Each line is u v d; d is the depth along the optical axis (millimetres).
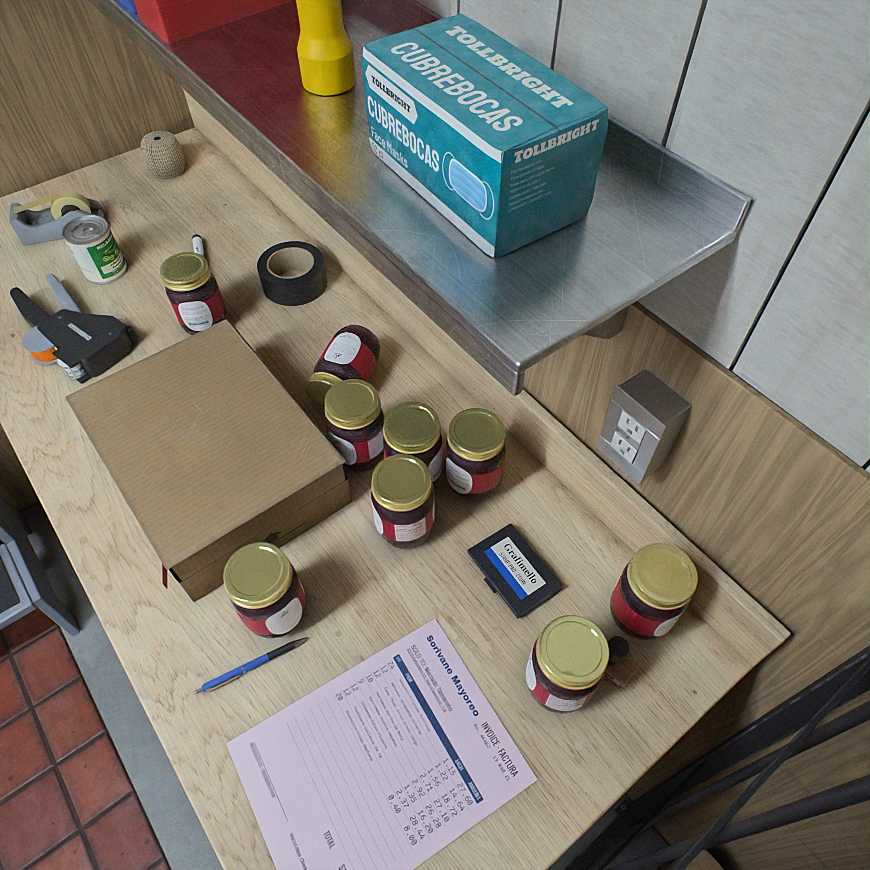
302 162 616
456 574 900
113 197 1376
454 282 523
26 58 1271
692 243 549
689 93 537
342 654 839
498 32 669
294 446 891
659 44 536
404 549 921
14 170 1380
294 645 838
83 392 945
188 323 1106
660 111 566
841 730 556
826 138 471
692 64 524
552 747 777
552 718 795
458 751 773
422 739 781
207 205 1360
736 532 762
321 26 635
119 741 1605
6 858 1471
